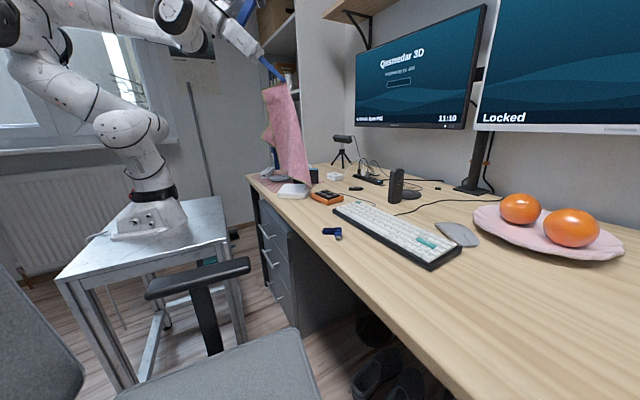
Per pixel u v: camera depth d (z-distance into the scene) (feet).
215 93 5.612
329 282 3.381
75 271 1.804
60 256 4.682
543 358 0.831
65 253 4.700
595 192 1.863
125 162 2.167
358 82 3.396
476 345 0.885
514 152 2.285
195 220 2.655
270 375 1.597
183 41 2.067
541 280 1.209
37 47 1.868
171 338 3.523
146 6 4.567
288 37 4.689
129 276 1.952
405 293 1.154
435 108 2.424
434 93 2.401
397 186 2.231
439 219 1.941
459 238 1.545
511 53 1.788
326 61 4.106
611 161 1.759
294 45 5.221
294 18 3.802
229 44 5.482
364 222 1.775
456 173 2.848
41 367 1.103
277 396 1.483
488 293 1.135
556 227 1.403
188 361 3.177
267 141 2.525
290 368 1.655
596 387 0.739
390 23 3.261
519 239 1.532
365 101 3.344
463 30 2.048
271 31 4.787
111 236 2.288
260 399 1.470
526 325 0.960
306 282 3.131
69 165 4.634
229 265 1.786
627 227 1.754
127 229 2.324
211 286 4.599
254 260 5.397
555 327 0.947
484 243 1.566
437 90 2.366
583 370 0.788
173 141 5.046
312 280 3.181
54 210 4.444
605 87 1.423
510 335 0.920
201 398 1.482
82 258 1.976
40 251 4.498
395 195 2.256
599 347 0.862
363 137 4.270
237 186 6.558
